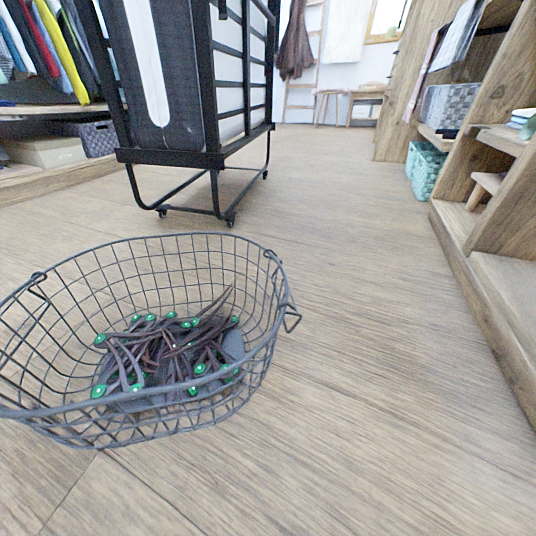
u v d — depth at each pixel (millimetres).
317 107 3636
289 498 332
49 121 1484
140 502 333
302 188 1335
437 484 348
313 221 1004
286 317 585
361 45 2997
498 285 498
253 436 386
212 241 879
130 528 316
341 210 1092
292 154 2025
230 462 361
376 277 705
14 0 1080
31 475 361
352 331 549
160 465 360
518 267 547
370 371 472
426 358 495
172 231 943
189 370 449
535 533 321
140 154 772
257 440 381
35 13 1139
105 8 610
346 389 444
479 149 826
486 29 1266
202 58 591
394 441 383
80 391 447
